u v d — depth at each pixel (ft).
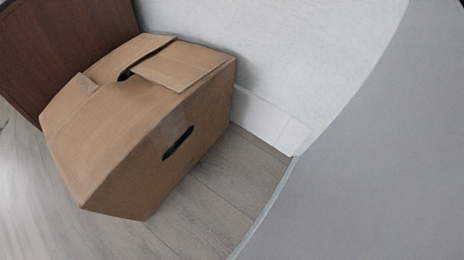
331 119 0.899
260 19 0.710
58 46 0.750
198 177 1.424
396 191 0.171
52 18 0.559
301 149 1.325
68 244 1.147
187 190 1.378
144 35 1.156
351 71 0.583
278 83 1.004
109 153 0.656
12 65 0.501
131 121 0.720
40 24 0.512
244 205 1.302
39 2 0.385
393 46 0.273
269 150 1.505
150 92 0.831
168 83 0.786
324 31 0.535
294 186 0.970
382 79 0.357
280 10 0.595
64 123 0.717
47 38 0.632
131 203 0.917
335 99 0.779
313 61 0.712
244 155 1.494
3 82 0.495
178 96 0.788
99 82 0.945
